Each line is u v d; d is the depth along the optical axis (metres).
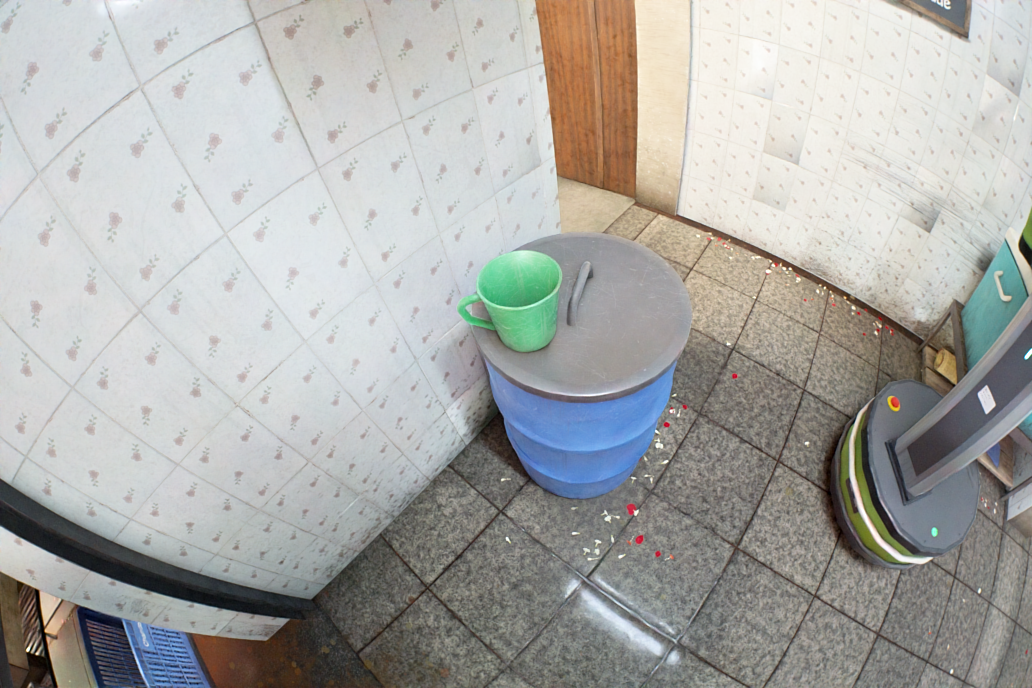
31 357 0.229
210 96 0.304
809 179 1.087
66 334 0.268
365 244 0.585
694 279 1.416
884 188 0.848
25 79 0.105
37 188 0.180
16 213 0.165
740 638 0.655
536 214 0.883
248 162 0.384
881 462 0.602
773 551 0.769
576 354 0.584
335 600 0.894
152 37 0.209
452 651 0.781
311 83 0.389
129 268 0.318
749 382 1.097
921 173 0.686
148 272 0.341
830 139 0.918
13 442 0.213
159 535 0.460
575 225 1.753
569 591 0.841
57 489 0.283
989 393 0.299
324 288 0.564
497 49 0.564
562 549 0.914
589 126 1.694
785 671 0.554
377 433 0.817
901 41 0.465
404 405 0.846
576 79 1.538
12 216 0.162
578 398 0.541
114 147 0.242
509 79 0.620
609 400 0.544
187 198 0.344
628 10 1.115
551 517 0.975
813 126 0.940
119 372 0.347
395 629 0.831
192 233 0.369
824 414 0.958
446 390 0.941
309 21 0.336
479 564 0.924
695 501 0.916
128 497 0.397
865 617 0.547
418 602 0.876
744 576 0.754
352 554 0.955
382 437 0.836
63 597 0.282
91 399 0.319
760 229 1.405
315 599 0.898
